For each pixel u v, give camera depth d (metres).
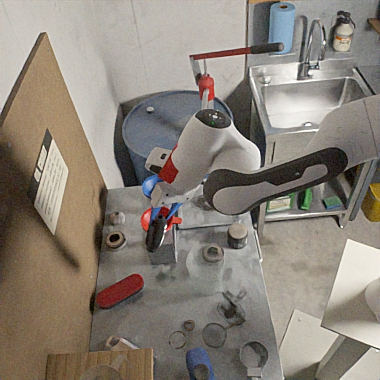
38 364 0.779
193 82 2.048
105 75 1.819
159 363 1.077
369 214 2.348
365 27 1.819
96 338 1.142
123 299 1.184
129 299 1.219
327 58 1.956
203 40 1.864
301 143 1.752
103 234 1.402
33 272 0.817
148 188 1.346
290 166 0.615
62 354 0.832
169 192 0.806
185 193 0.809
